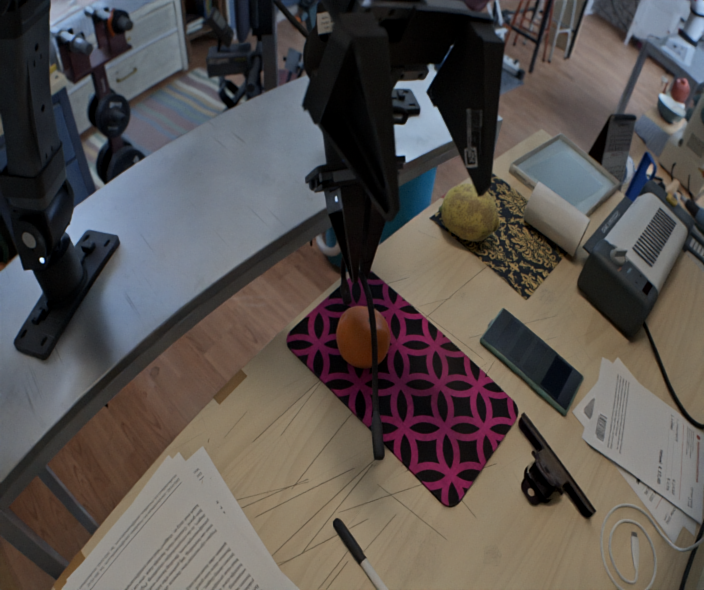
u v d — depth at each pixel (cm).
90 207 55.5
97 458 139.1
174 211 57.0
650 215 70.7
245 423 52.5
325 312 58.9
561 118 263.2
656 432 63.0
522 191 76.3
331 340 57.6
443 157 74.1
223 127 65.0
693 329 73.6
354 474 52.8
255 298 169.7
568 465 58.3
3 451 42.1
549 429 59.6
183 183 59.2
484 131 28.5
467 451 55.8
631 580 54.8
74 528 130.5
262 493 50.2
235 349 160.9
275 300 170.8
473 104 28.0
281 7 35.6
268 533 49.0
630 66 344.0
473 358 61.0
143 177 58.8
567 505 56.4
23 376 45.3
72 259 46.1
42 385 45.5
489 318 63.9
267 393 54.2
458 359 60.0
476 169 30.6
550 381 61.0
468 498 54.3
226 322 164.1
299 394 54.8
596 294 67.0
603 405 62.2
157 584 44.9
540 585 52.5
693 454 63.4
